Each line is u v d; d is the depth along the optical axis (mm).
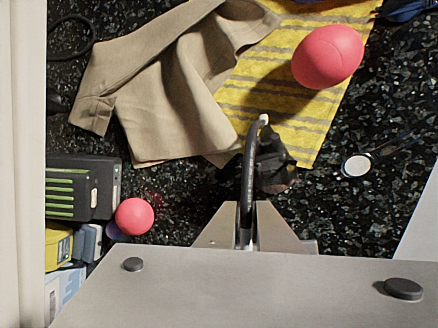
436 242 347
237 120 386
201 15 345
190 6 363
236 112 384
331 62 273
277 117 361
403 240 365
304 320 55
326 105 331
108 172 477
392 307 53
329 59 272
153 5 406
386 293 57
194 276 75
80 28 476
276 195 388
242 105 378
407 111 296
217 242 130
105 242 569
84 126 505
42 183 179
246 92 371
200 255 84
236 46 338
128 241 539
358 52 267
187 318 62
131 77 424
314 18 314
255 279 69
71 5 473
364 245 349
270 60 348
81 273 603
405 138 303
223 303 64
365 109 315
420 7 265
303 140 352
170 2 393
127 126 454
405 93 293
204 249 87
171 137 430
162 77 414
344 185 344
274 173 311
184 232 475
